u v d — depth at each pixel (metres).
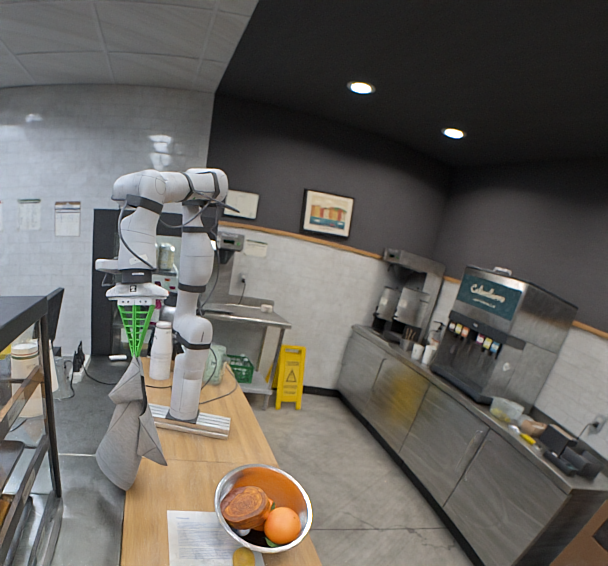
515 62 0.790
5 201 2.525
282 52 1.316
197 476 1.015
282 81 1.674
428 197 2.479
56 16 1.088
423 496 2.464
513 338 1.602
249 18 1.055
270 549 0.721
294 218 2.719
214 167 2.457
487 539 1.735
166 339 1.450
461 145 1.787
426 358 2.375
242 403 1.434
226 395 1.482
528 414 1.948
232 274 3.049
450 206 2.446
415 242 2.768
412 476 2.607
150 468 1.025
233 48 1.360
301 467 2.623
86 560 0.743
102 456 0.847
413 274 2.853
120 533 0.816
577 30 0.518
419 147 2.132
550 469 1.316
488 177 1.942
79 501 0.888
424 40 0.892
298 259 2.952
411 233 2.717
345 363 3.523
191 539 0.820
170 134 2.276
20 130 2.157
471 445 1.909
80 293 3.107
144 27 1.214
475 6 0.618
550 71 0.742
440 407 2.194
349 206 2.597
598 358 1.393
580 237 1.354
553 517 1.312
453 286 2.623
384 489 2.498
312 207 2.628
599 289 1.312
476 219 2.189
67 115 2.123
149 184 0.550
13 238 2.738
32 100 2.009
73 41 1.343
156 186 0.558
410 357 2.577
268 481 0.863
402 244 2.794
